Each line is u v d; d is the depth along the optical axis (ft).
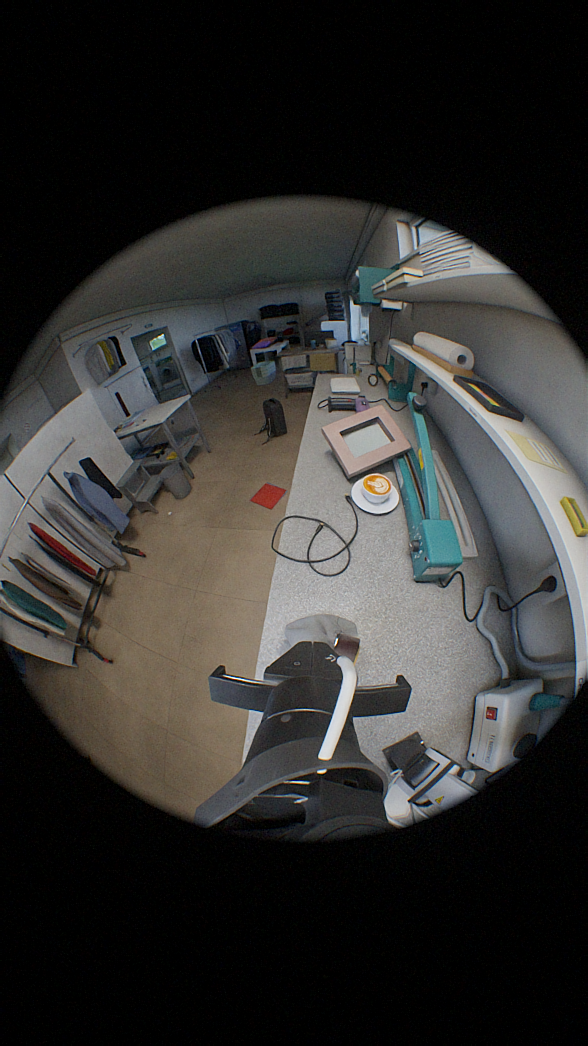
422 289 1.239
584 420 0.402
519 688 0.579
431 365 1.673
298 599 1.638
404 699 0.350
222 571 5.119
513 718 0.441
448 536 1.375
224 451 8.418
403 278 1.204
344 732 0.216
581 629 0.203
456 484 2.177
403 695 0.352
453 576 1.532
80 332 3.457
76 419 3.616
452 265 0.491
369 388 4.112
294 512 2.173
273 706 0.292
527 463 0.655
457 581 1.518
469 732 0.701
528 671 0.749
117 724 2.299
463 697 0.923
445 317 1.768
